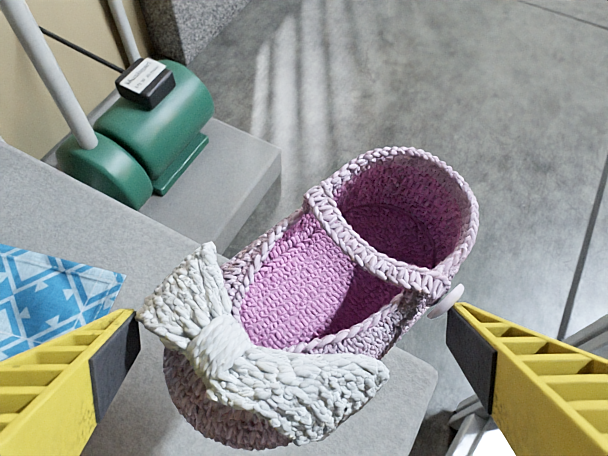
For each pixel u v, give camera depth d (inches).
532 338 4.24
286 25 48.85
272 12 49.87
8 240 10.94
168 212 33.57
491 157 40.60
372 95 44.05
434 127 42.20
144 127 30.18
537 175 39.72
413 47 47.51
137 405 9.18
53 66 23.22
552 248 36.23
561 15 50.53
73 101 25.31
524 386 3.58
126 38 40.73
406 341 32.37
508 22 49.77
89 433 4.00
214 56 46.30
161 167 31.71
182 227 32.97
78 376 3.81
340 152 40.57
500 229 37.00
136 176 29.42
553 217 37.65
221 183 34.91
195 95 32.57
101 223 11.22
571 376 3.54
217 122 37.90
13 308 10.08
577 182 39.43
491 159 40.49
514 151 40.98
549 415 3.24
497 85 45.02
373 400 9.31
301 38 47.88
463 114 43.06
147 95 29.37
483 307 33.72
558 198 38.58
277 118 42.39
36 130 37.89
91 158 27.97
